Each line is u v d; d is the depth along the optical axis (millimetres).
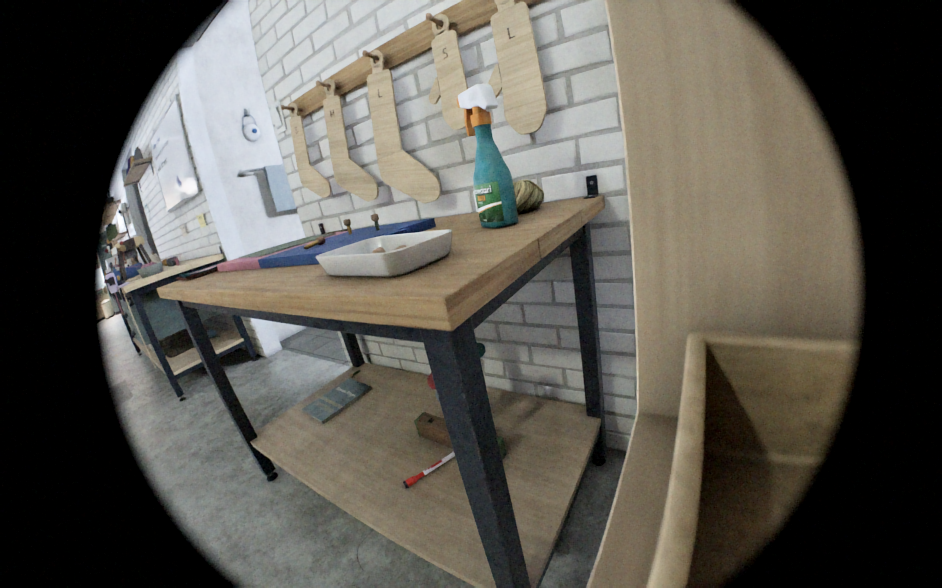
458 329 327
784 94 105
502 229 531
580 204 641
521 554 461
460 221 764
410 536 640
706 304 150
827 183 108
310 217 1321
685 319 157
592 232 777
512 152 806
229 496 1020
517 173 815
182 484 1082
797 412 117
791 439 121
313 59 1016
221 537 850
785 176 116
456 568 563
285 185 2332
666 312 161
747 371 124
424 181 898
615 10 125
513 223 547
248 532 872
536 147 772
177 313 1924
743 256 135
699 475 75
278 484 1058
